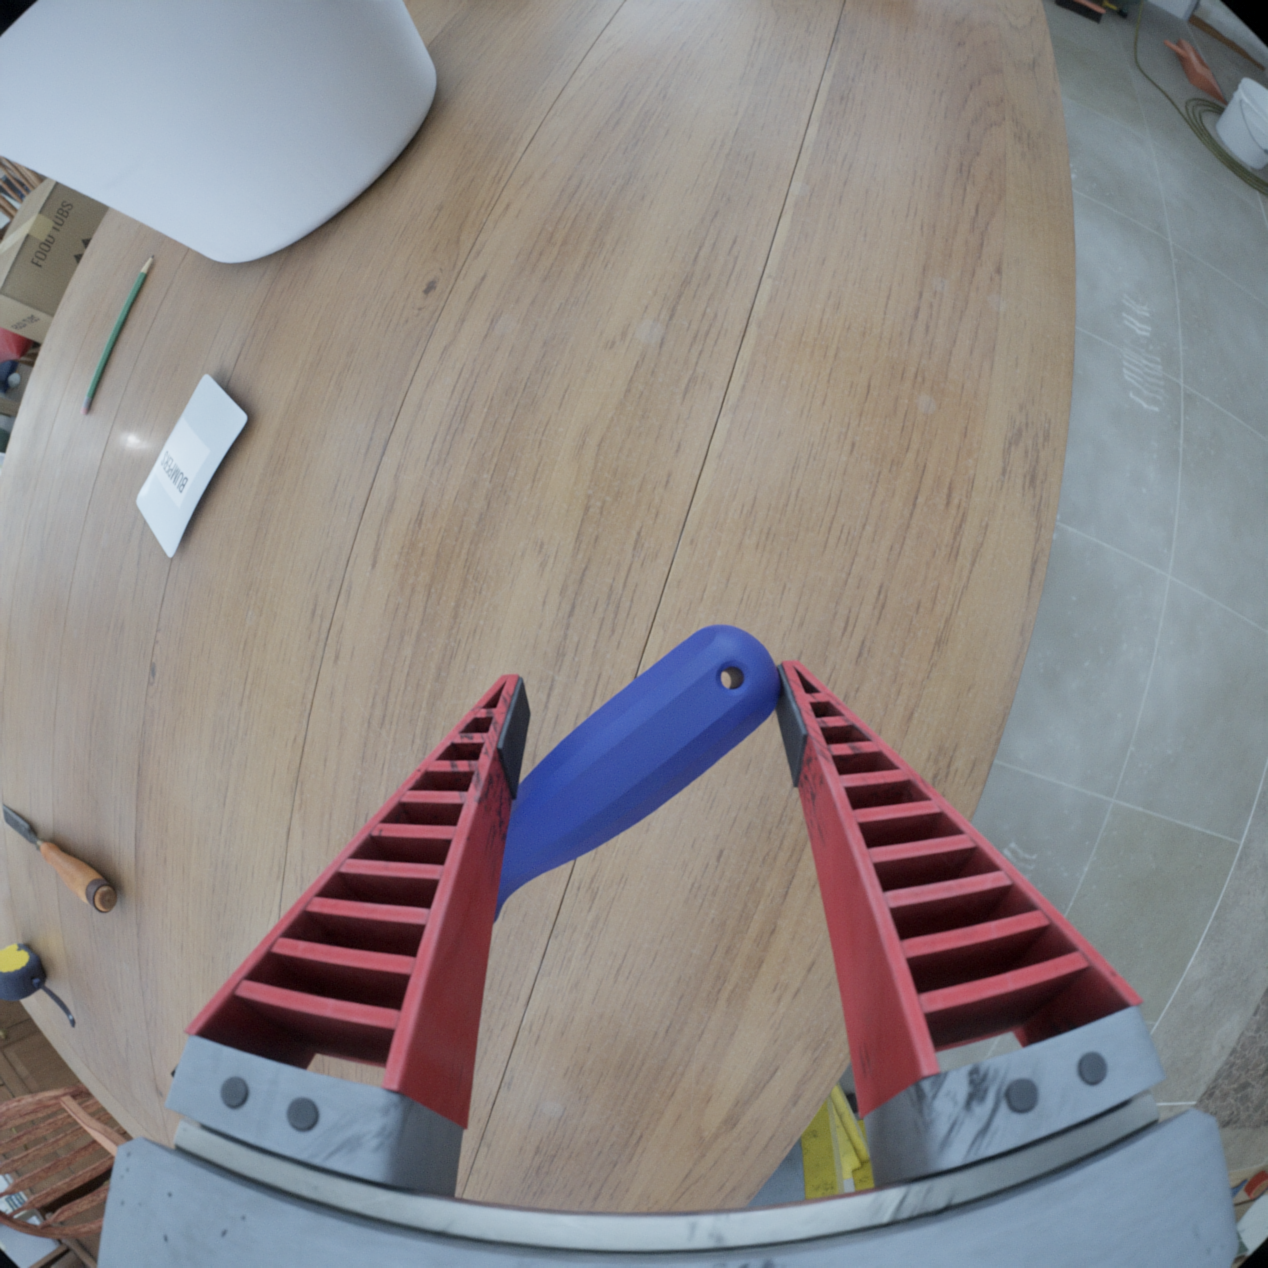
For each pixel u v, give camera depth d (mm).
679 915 233
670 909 234
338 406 274
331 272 281
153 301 326
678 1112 230
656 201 242
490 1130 250
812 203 226
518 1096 246
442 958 72
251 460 286
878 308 220
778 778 227
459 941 80
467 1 279
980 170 207
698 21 239
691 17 240
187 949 298
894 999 60
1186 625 796
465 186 264
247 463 287
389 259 272
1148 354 807
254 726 280
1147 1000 771
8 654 365
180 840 296
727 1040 227
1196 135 702
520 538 250
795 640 226
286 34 144
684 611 235
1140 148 765
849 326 223
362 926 77
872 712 220
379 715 263
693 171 238
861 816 87
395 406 266
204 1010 57
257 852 280
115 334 331
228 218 234
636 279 243
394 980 69
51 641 340
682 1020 231
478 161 264
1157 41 678
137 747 306
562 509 247
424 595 259
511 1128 247
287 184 232
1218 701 773
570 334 248
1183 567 799
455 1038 71
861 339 222
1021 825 866
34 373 382
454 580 256
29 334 757
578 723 243
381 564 264
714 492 234
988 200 207
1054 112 194
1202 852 766
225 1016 59
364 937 79
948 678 214
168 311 319
